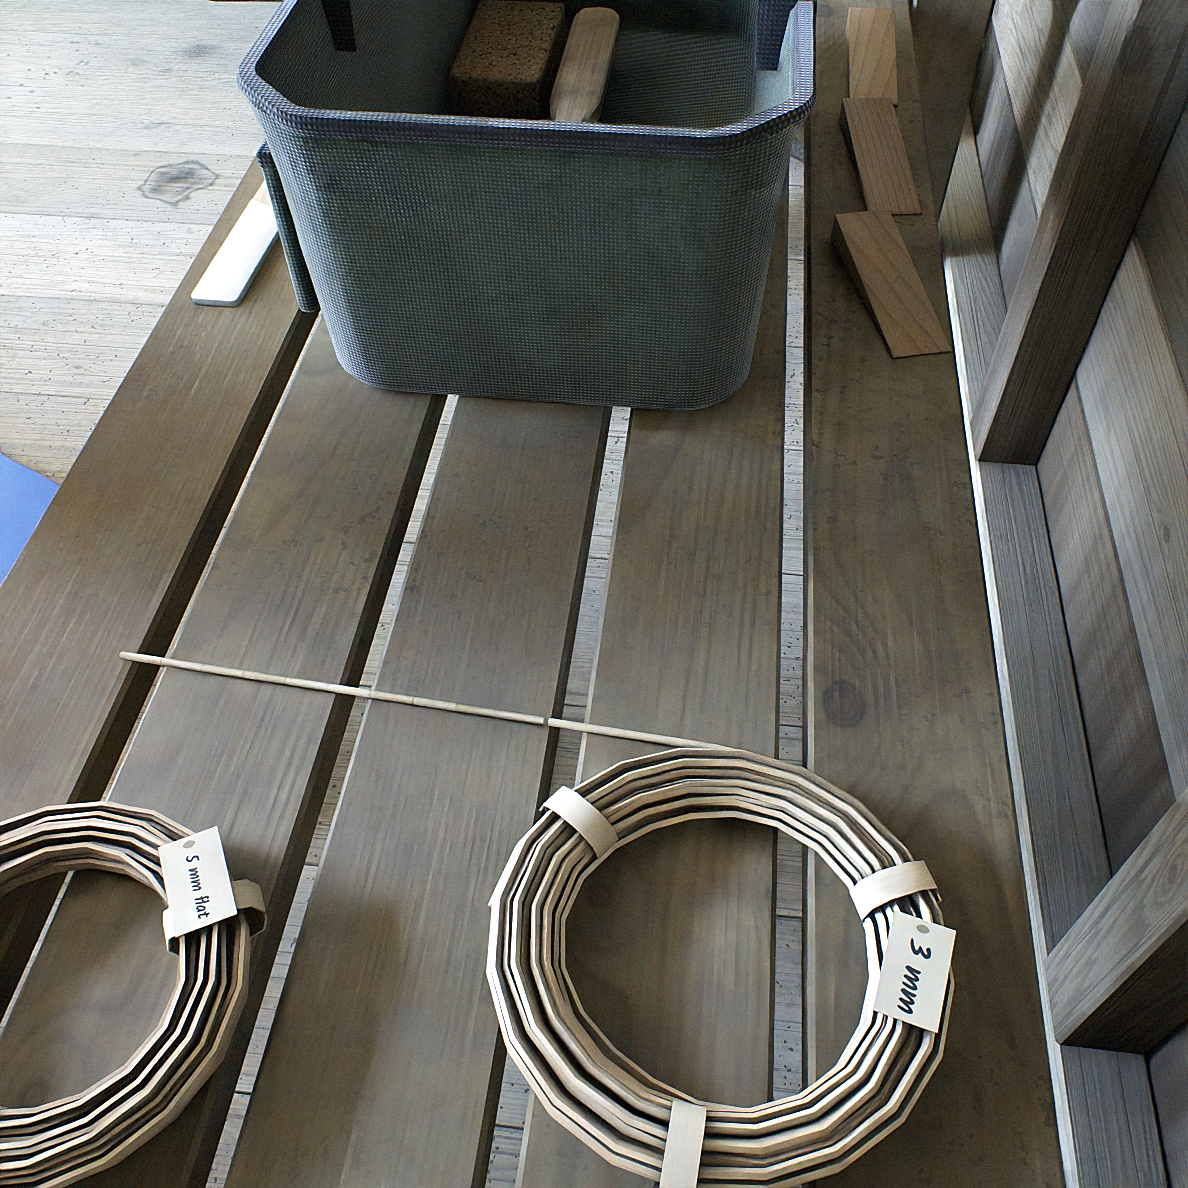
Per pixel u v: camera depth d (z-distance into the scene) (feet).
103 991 1.207
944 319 1.932
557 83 2.153
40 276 3.422
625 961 1.222
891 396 1.806
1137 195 2.131
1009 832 1.315
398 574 2.647
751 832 1.318
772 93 1.727
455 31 2.428
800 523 2.736
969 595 1.542
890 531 1.620
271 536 1.627
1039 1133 1.107
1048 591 2.446
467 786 1.361
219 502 1.699
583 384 1.751
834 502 1.658
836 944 1.231
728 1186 1.035
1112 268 2.258
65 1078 1.150
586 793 1.299
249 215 2.136
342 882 1.284
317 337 1.919
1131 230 2.189
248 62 1.509
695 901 1.265
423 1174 1.090
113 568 1.591
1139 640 1.998
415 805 1.346
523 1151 1.105
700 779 1.306
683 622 1.518
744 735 1.403
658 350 1.676
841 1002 1.191
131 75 4.240
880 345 1.889
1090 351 2.385
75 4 4.637
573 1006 1.161
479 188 1.490
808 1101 1.079
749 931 1.242
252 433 1.801
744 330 1.684
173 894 1.194
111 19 4.544
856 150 2.232
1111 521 2.181
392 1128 1.117
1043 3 2.984
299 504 1.667
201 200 3.684
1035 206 2.915
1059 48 2.801
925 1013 1.114
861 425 1.763
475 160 1.453
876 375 1.840
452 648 1.494
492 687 1.454
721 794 1.305
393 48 2.010
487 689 1.452
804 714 1.468
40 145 3.919
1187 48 1.915
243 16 4.548
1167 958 1.527
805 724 1.446
